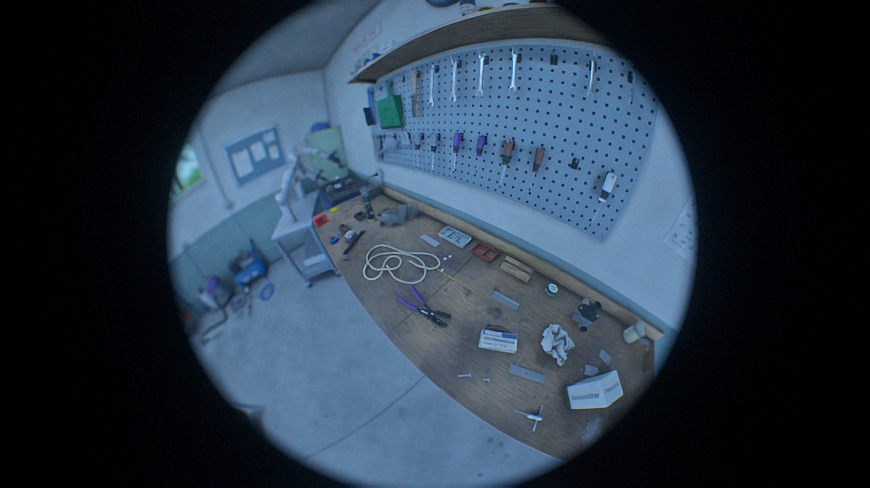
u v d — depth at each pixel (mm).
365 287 648
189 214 578
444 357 432
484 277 689
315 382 802
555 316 502
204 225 802
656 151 154
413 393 859
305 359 940
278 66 642
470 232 908
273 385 640
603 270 451
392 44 457
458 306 583
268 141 1179
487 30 249
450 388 351
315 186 1983
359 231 966
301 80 1053
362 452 424
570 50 175
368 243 876
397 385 904
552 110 346
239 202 1169
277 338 1015
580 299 538
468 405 304
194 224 667
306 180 1836
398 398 820
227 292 1091
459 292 634
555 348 389
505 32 239
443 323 518
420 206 1123
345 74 954
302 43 500
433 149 736
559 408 231
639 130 167
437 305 589
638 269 318
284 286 1535
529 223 650
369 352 1104
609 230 375
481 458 410
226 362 547
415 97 635
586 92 233
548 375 332
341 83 1066
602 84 180
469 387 349
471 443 522
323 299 1475
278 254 1872
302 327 1181
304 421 499
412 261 772
